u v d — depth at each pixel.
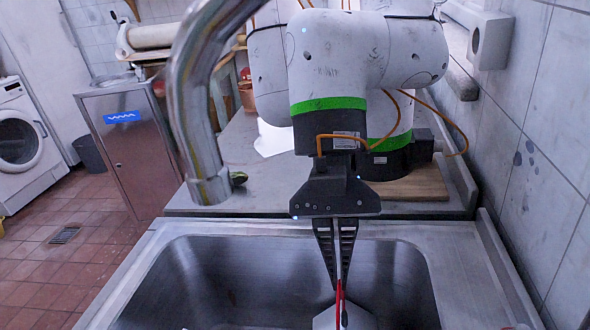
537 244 0.400
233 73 2.700
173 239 0.629
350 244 0.455
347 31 0.411
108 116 1.543
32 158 2.477
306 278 0.639
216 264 0.663
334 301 0.658
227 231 0.627
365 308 0.652
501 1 0.487
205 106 0.162
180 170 1.730
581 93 0.315
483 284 0.462
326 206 0.440
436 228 0.563
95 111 1.527
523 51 0.425
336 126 0.408
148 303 0.566
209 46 0.141
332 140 0.408
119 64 2.919
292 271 0.636
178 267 0.649
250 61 0.626
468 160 0.652
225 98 2.616
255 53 0.605
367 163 0.680
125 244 1.965
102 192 2.511
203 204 0.185
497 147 0.513
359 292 0.633
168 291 0.623
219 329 0.748
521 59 0.431
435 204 0.620
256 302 0.701
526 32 0.417
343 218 0.444
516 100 0.448
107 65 2.943
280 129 0.986
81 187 2.618
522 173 0.435
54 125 2.638
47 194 2.592
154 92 1.518
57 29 2.674
